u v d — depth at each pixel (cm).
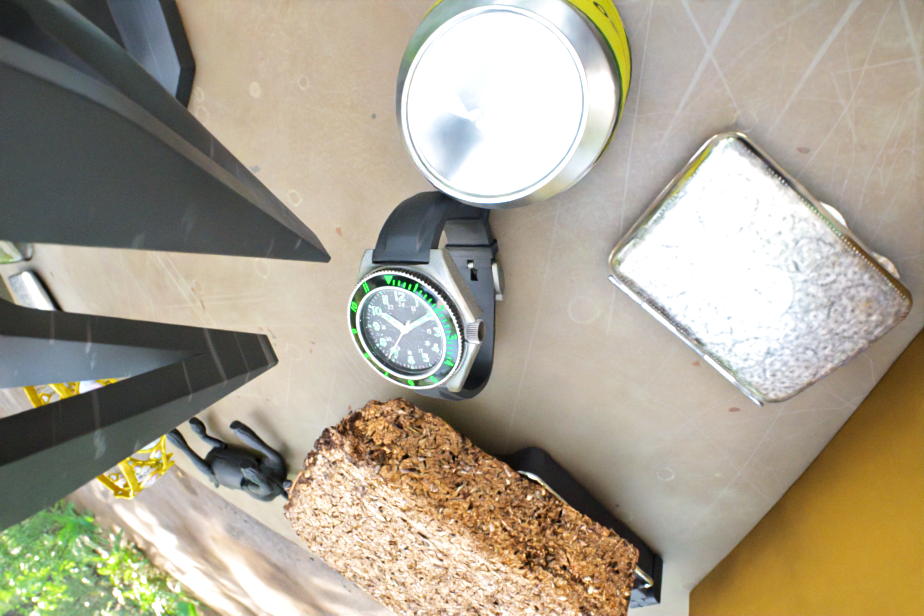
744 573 18.7
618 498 22.2
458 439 19.6
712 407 17.6
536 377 20.4
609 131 11.5
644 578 20.5
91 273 33.5
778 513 17.8
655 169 14.2
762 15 10.8
